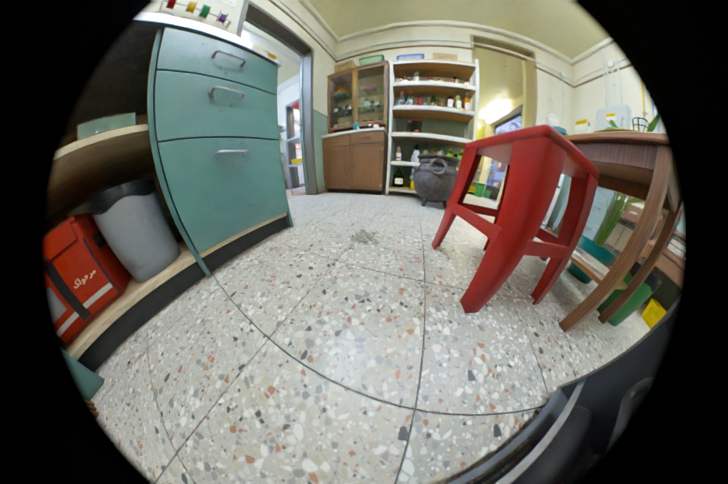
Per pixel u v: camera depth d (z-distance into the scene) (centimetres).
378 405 11.5
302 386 13.2
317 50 69.7
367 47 80.2
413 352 18.7
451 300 28.3
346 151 145.9
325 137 143.7
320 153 155.0
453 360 16.1
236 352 14.9
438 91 88.7
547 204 10.8
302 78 88.7
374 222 75.3
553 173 8.4
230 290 27.6
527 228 13.6
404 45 68.8
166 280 16.0
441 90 85.4
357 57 93.6
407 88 95.4
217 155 24.0
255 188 41.7
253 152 35.7
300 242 53.8
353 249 49.7
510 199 16.0
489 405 7.7
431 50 63.8
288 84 156.6
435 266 40.6
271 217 52.7
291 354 17.5
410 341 20.6
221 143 23.8
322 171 170.3
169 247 19.6
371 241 54.4
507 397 7.3
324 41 66.6
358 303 29.0
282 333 20.8
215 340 15.1
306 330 22.2
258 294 28.4
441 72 75.0
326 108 132.4
